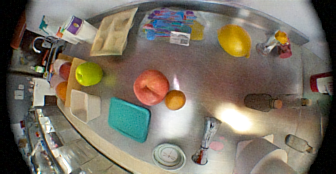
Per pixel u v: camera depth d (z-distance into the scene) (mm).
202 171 199
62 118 1641
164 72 253
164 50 260
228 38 168
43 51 639
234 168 173
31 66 502
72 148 1041
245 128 188
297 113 138
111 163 1195
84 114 281
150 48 271
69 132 1380
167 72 252
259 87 190
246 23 210
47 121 1213
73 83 296
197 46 240
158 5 253
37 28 342
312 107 113
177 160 211
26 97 1044
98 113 283
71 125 1680
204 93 225
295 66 154
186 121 227
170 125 235
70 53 423
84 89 334
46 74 610
